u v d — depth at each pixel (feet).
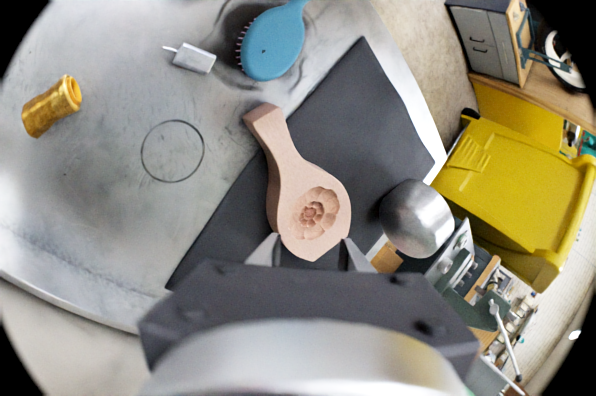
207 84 0.769
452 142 6.780
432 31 4.671
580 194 3.157
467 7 3.990
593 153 4.513
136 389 0.635
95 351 0.636
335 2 0.814
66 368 0.485
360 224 1.423
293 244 1.091
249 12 0.711
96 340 0.678
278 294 0.215
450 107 6.071
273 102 0.904
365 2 0.862
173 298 0.189
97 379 0.549
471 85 6.198
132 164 0.760
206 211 0.968
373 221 1.467
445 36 4.914
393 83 1.116
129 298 0.891
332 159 1.135
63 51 0.485
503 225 4.468
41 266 0.618
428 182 1.610
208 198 0.950
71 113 0.532
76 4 0.432
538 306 10.762
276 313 0.186
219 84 0.788
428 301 0.204
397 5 3.999
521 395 2.539
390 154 1.296
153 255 0.933
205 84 0.766
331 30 0.867
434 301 0.203
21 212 0.587
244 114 0.876
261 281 0.237
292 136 0.990
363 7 0.870
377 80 1.053
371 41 0.963
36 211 0.623
